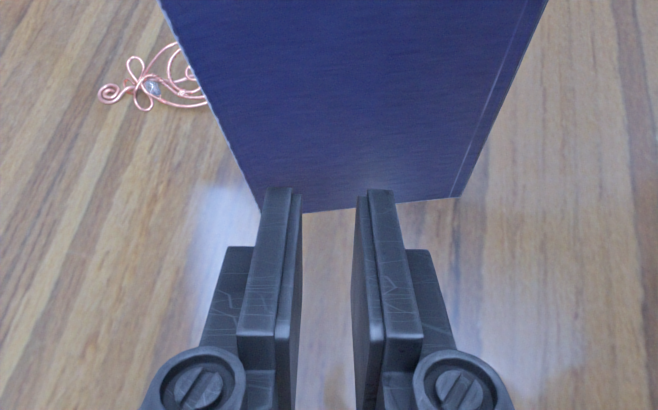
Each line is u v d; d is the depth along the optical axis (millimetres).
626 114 276
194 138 285
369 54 152
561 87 287
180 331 236
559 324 227
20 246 261
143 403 57
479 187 261
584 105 280
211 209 264
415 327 65
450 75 165
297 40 144
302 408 218
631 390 213
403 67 159
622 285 234
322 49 148
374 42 148
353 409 216
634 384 214
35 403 225
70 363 232
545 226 249
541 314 230
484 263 242
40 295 248
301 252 99
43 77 313
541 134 273
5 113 302
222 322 75
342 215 258
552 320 228
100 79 310
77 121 296
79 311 243
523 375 219
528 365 220
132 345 234
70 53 321
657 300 230
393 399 64
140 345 234
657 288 232
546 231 248
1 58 323
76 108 300
